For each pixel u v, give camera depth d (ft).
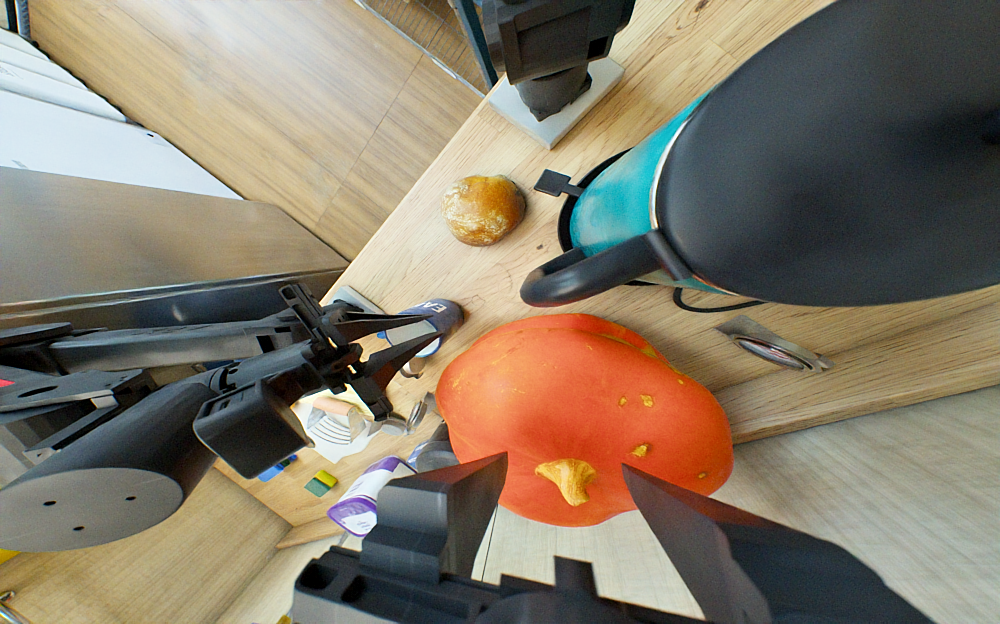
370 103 3.665
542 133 0.819
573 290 0.389
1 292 1.742
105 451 0.360
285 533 3.047
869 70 0.205
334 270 4.397
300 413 2.033
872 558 0.533
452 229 0.929
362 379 0.640
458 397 0.630
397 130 3.702
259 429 0.369
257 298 3.607
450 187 0.871
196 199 3.588
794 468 0.727
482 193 0.822
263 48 3.797
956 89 0.195
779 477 0.731
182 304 2.767
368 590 0.252
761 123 0.235
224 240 3.305
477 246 1.016
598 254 0.388
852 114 0.214
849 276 0.259
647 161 0.333
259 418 0.370
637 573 0.751
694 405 0.535
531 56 0.480
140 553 2.409
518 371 0.565
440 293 1.227
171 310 2.739
